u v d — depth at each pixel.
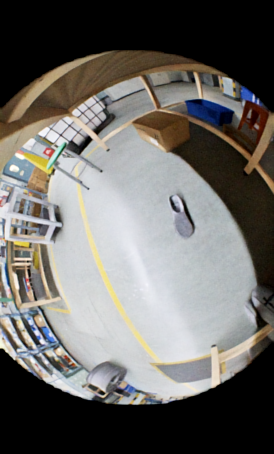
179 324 0.449
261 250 0.299
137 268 0.646
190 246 0.532
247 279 0.320
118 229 0.749
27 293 1.511
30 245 1.952
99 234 0.821
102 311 0.710
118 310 0.650
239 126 0.292
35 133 0.058
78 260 0.902
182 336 0.406
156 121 0.482
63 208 1.187
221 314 0.342
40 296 0.790
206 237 0.499
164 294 0.544
